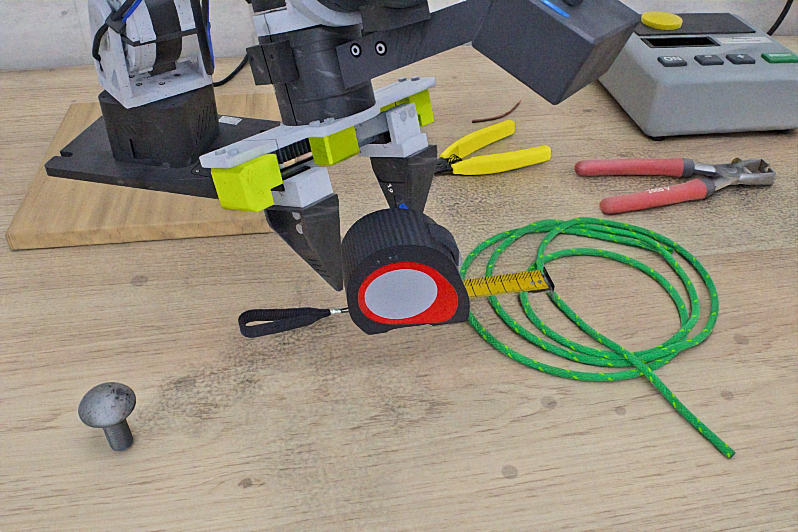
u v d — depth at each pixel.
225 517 0.382
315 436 0.426
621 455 0.418
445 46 0.328
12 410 0.436
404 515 0.385
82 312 0.507
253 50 0.365
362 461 0.412
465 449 0.420
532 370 0.471
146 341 0.485
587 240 0.585
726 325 0.507
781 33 0.973
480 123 0.743
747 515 0.387
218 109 0.721
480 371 0.469
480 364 0.474
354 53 0.359
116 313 0.507
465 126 0.737
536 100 0.788
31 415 0.433
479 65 0.861
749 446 0.424
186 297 0.522
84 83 0.808
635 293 0.533
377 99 0.409
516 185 0.649
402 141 0.422
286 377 0.462
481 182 0.652
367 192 0.636
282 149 0.390
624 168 0.657
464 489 0.399
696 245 0.582
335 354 0.479
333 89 0.371
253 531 0.376
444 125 0.738
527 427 0.433
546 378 0.465
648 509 0.390
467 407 0.445
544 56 0.284
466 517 0.385
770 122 0.718
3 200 0.618
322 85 0.369
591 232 0.584
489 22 0.291
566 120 0.752
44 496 0.389
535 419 0.438
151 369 0.465
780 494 0.397
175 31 0.548
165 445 0.418
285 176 0.374
